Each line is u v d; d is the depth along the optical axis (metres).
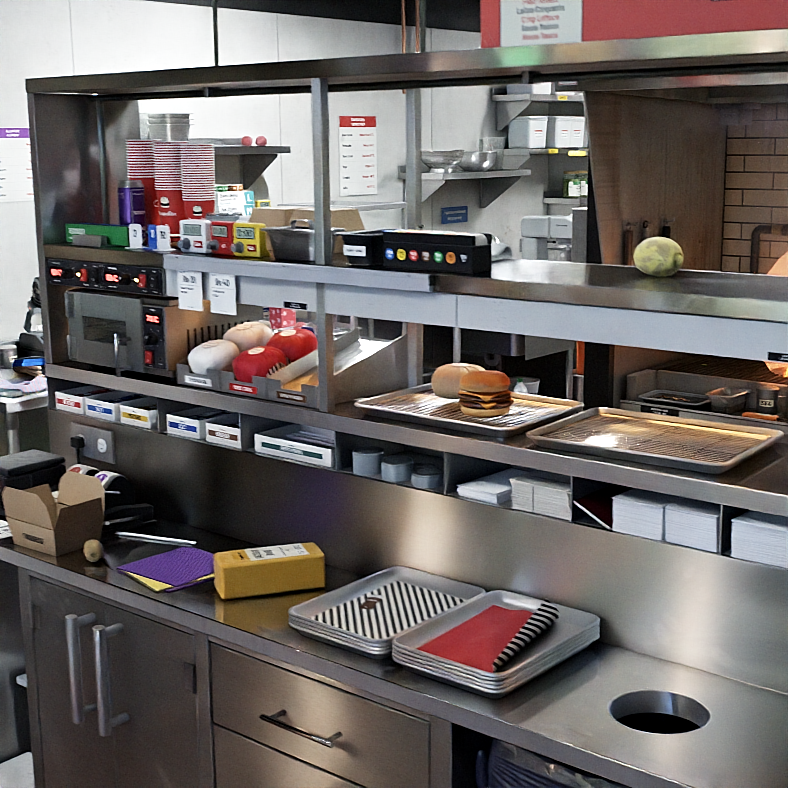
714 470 2.113
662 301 2.079
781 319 1.951
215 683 2.429
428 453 2.763
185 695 2.497
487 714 1.988
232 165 6.061
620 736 1.911
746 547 2.059
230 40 5.955
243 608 2.449
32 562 2.770
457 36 7.267
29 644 2.841
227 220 3.072
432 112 7.177
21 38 5.103
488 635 2.209
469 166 7.181
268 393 2.758
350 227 2.857
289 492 2.740
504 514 2.366
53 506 2.947
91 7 5.341
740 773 1.796
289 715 2.302
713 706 2.008
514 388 7.195
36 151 3.136
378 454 2.606
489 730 1.986
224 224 2.806
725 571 2.085
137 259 2.947
